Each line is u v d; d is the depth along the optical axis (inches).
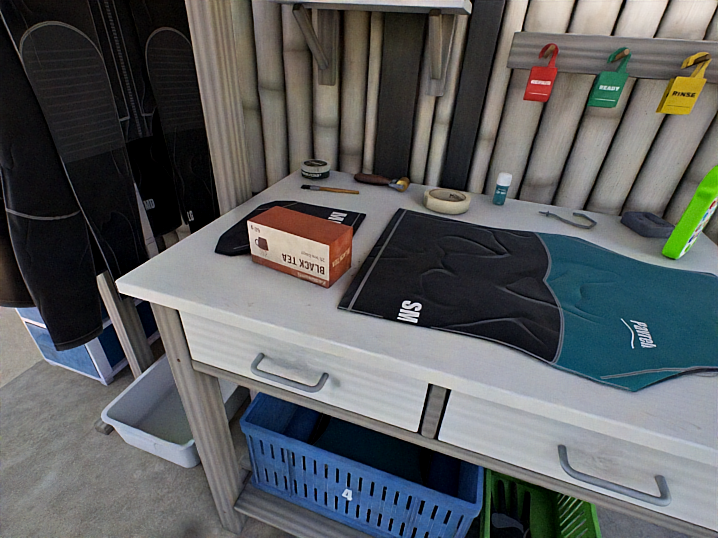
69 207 25.98
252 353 20.83
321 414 41.80
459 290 20.47
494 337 17.36
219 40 23.57
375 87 34.85
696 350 17.26
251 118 40.91
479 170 35.55
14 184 23.03
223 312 18.28
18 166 22.86
